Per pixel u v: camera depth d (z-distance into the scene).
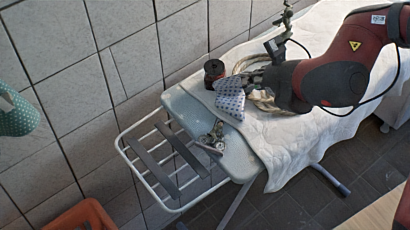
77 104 1.079
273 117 1.149
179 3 1.103
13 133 0.922
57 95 1.019
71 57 0.979
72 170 1.221
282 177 1.137
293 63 0.872
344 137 1.268
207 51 1.303
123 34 1.042
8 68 0.888
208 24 1.232
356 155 2.087
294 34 1.352
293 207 1.914
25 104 0.913
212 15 1.218
